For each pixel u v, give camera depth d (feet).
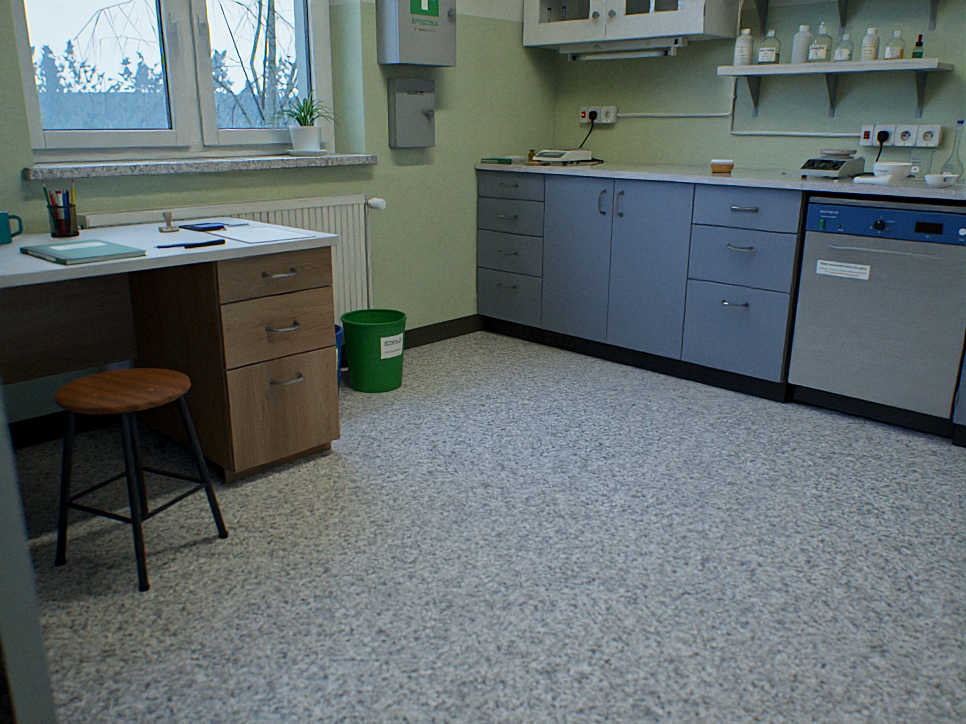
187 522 7.732
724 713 5.282
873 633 6.109
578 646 5.945
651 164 13.494
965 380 9.235
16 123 8.741
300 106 11.370
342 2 11.765
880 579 6.826
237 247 7.783
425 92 12.444
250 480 8.629
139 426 10.114
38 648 2.971
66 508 6.877
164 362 9.030
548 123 14.922
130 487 6.498
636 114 13.739
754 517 7.876
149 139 10.433
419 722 5.192
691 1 11.688
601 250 12.360
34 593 2.919
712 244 11.065
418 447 9.509
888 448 9.538
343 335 12.513
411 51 11.724
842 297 10.043
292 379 8.661
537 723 5.188
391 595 6.568
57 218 8.316
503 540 7.428
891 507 8.091
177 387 6.748
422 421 10.320
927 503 8.178
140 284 9.052
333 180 11.802
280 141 11.785
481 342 13.947
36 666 2.983
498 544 7.358
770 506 8.101
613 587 6.693
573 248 12.722
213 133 11.032
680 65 13.062
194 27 10.559
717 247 11.023
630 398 11.198
